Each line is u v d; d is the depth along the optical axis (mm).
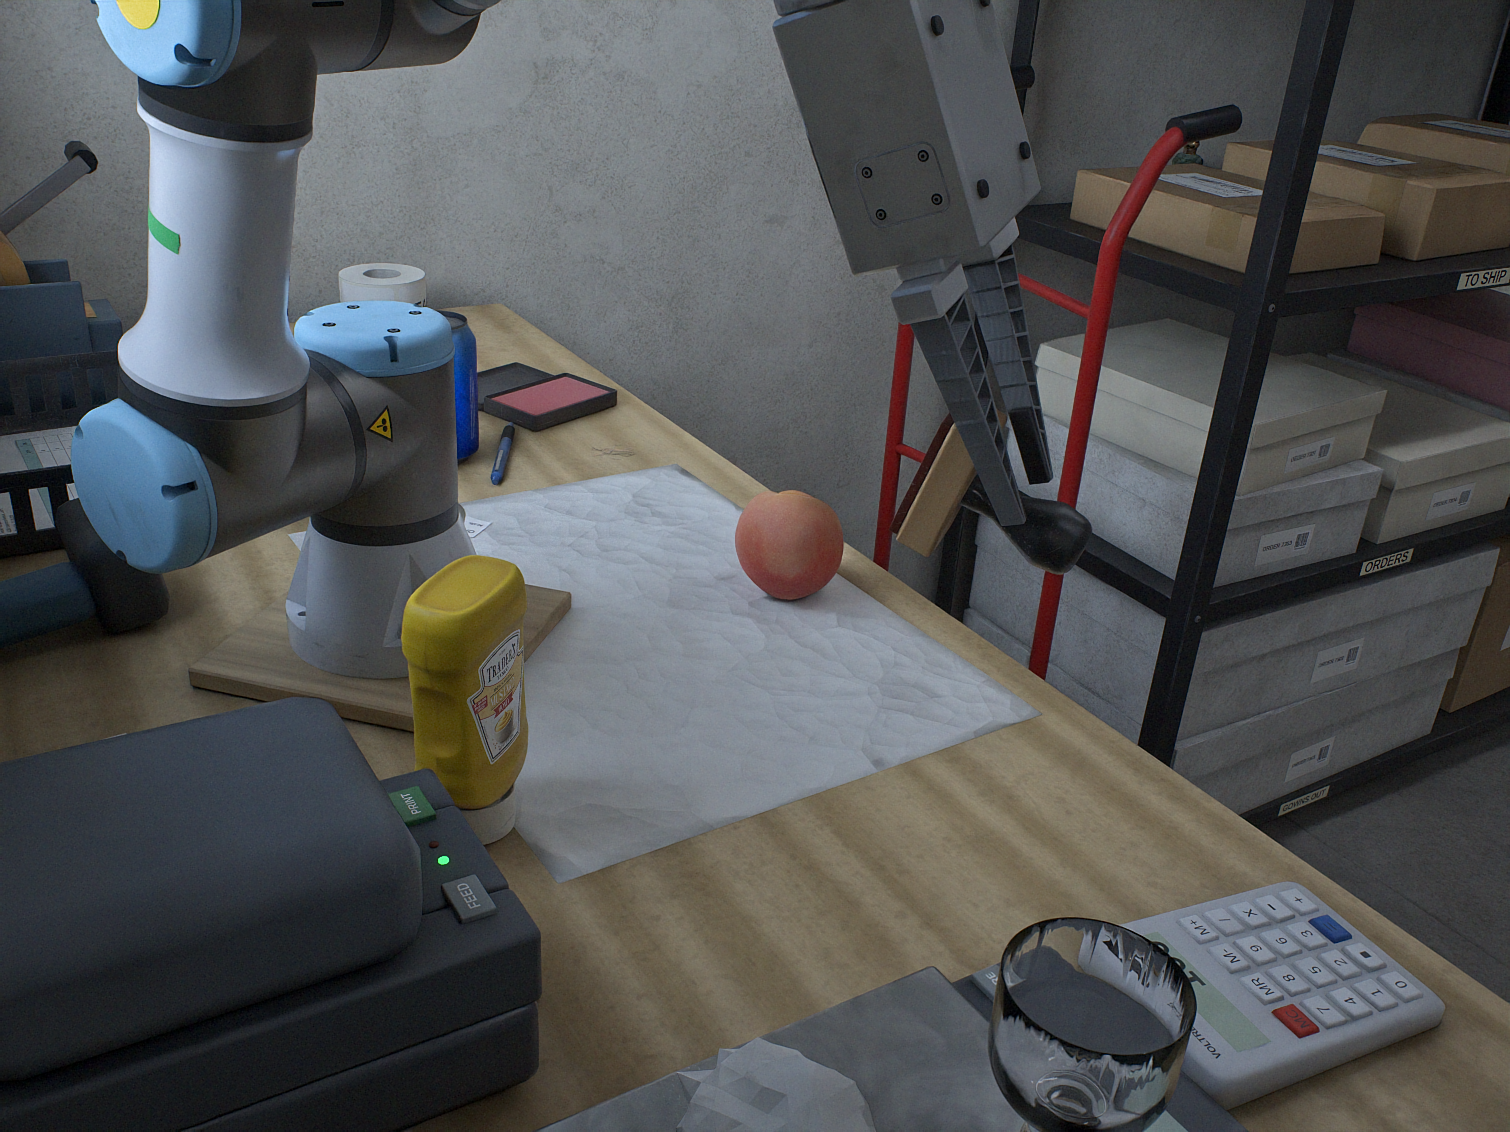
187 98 582
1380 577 2062
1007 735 842
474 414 1157
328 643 820
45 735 775
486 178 1586
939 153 436
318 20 592
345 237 1529
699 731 823
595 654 896
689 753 801
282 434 690
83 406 1180
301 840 480
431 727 669
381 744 789
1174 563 1872
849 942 665
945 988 543
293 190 640
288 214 642
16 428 1158
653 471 1182
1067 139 2028
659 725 826
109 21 570
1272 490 1839
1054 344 2028
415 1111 536
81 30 1315
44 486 952
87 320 1192
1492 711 2457
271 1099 500
